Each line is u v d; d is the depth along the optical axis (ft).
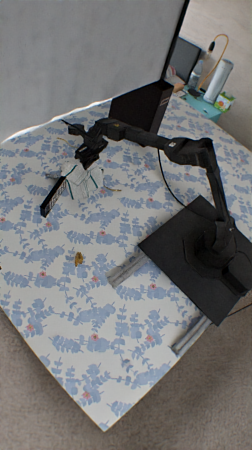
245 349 5.572
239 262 2.882
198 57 6.874
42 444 3.899
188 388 4.937
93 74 3.922
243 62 6.122
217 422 4.572
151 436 4.294
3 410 4.112
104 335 2.504
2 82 2.927
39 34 2.769
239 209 3.738
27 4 2.358
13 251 2.800
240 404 4.832
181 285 2.807
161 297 2.822
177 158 2.306
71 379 2.220
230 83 6.768
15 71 2.970
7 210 3.056
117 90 4.633
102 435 4.190
